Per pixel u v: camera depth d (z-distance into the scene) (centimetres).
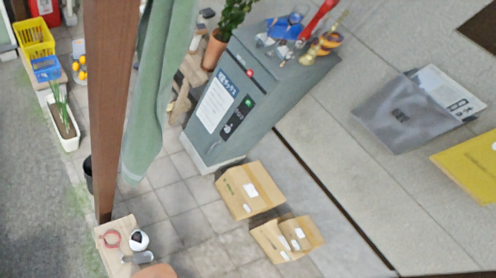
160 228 148.8
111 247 99.1
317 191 122.9
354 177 105.5
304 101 113.6
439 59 73.7
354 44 90.4
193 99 186.9
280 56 95.7
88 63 47.2
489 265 78.7
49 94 178.0
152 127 67.8
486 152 66.0
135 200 156.2
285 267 138.7
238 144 137.2
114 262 98.9
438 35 72.4
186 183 160.1
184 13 35.8
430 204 86.5
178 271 139.1
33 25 167.6
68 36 217.4
